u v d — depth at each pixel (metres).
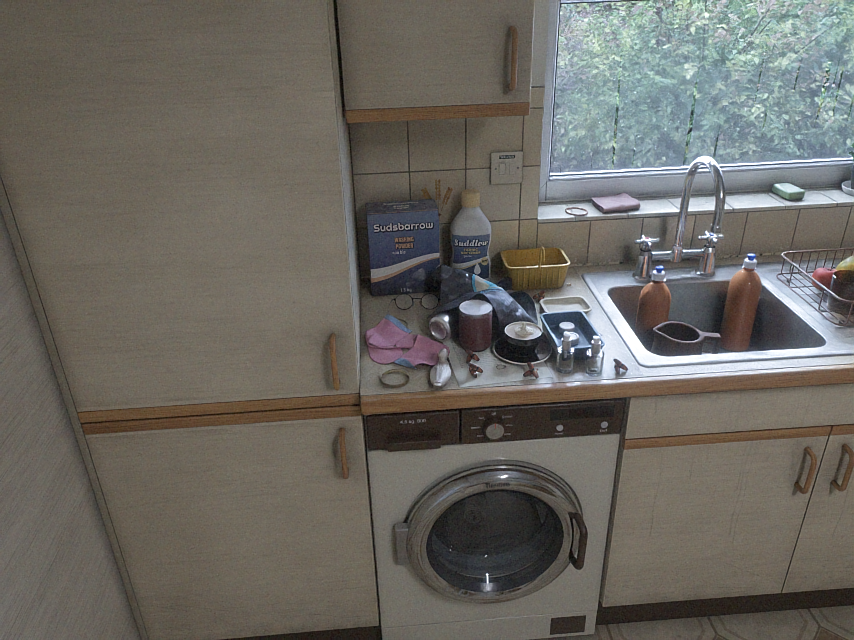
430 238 1.878
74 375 1.471
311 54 1.210
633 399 1.614
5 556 1.250
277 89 1.233
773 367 1.580
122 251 1.351
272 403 1.540
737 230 2.067
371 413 1.526
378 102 1.508
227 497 1.658
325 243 1.376
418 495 1.731
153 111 1.235
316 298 1.430
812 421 1.686
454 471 1.708
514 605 1.939
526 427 1.646
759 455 1.724
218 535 1.711
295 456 1.616
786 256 2.101
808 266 2.031
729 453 1.714
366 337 1.718
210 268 1.382
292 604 1.844
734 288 1.889
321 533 1.735
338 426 1.586
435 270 1.922
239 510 1.679
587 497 1.771
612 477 1.746
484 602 1.857
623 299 1.970
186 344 1.457
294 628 1.888
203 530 1.700
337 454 1.623
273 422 1.567
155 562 1.736
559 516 1.738
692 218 2.037
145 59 1.194
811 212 2.057
